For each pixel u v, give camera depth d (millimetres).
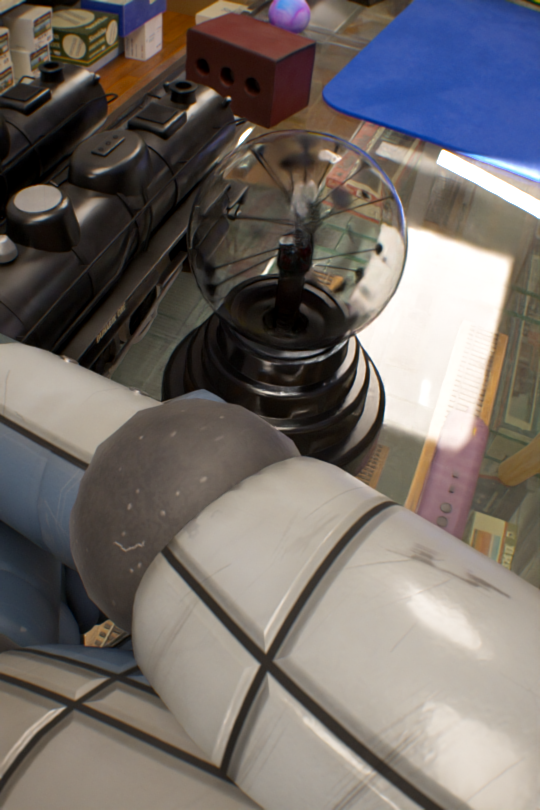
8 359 71
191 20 2872
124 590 55
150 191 290
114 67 2528
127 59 2578
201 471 55
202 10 2700
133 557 55
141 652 51
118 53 2595
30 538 68
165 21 2849
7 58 1994
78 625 111
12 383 68
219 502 52
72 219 250
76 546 59
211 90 332
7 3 1859
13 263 240
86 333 265
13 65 2121
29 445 63
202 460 55
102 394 66
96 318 271
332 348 264
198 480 55
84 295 261
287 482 53
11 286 235
